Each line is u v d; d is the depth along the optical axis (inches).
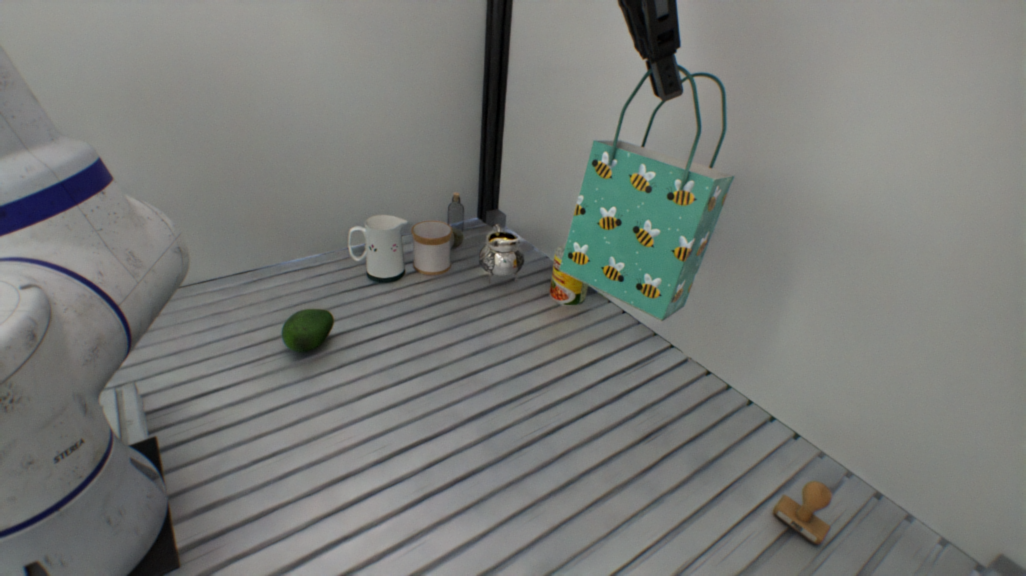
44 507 17.30
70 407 17.58
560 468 28.23
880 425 27.34
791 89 26.71
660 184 21.05
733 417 32.37
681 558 24.35
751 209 30.30
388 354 35.07
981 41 20.22
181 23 32.19
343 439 28.82
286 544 23.56
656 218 21.46
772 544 25.66
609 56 36.01
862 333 26.93
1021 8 19.03
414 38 41.17
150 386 31.03
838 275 27.19
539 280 44.43
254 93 36.49
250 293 40.18
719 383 34.96
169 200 36.61
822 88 25.49
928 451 25.70
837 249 26.90
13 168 18.59
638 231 22.08
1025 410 22.05
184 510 24.54
